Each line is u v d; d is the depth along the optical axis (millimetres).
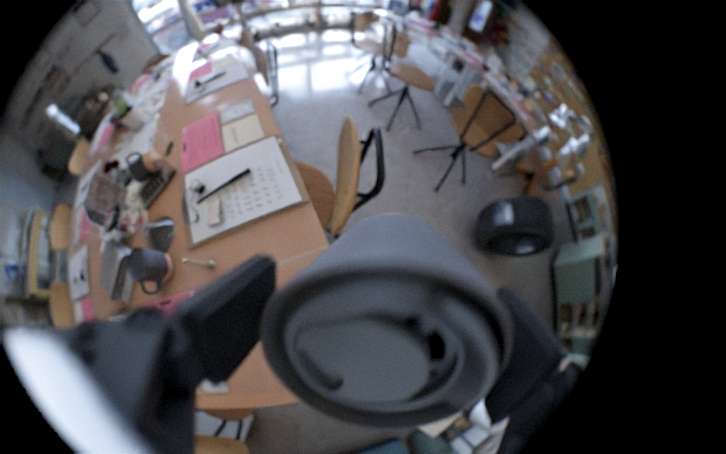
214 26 1716
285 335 58
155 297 405
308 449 734
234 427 669
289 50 1931
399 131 1365
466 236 1080
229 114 551
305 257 405
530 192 1067
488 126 545
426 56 1421
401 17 990
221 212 442
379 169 372
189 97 622
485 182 1174
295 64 1775
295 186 445
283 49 1959
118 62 1449
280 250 413
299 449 738
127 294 395
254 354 354
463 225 1104
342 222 410
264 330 56
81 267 454
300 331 54
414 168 1259
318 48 1901
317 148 1365
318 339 51
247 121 528
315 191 792
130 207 494
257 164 472
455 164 1244
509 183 1143
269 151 481
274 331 61
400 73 929
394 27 566
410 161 1278
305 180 809
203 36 1822
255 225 434
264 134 508
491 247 1010
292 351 59
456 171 1226
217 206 433
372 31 2158
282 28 2350
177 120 588
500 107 404
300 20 2208
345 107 1477
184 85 682
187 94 630
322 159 1334
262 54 676
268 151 481
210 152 509
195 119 571
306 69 1718
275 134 504
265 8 1689
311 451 724
